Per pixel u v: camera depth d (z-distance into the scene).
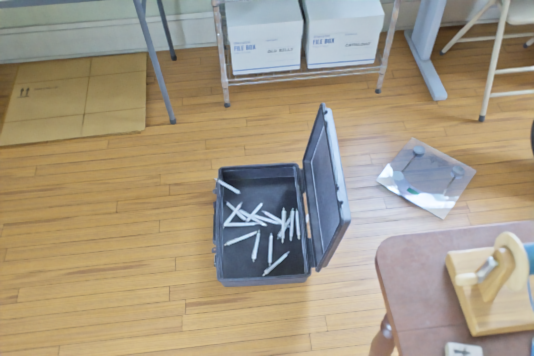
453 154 2.053
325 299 1.673
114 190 1.968
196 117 2.208
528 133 2.117
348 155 2.059
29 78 2.350
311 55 2.100
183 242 1.817
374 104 2.240
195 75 2.381
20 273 1.751
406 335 0.830
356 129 2.148
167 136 2.141
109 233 1.846
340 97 2.271
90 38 2.409
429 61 2.354
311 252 1.689
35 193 1.965
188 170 2.024
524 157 2.037
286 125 2.169
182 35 2.456
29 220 1.887
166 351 1.574
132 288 1.709
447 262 0.893
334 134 1.596
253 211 1.885
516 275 0.753
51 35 2.371
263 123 2.179
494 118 2.175
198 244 1.811
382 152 2.066
